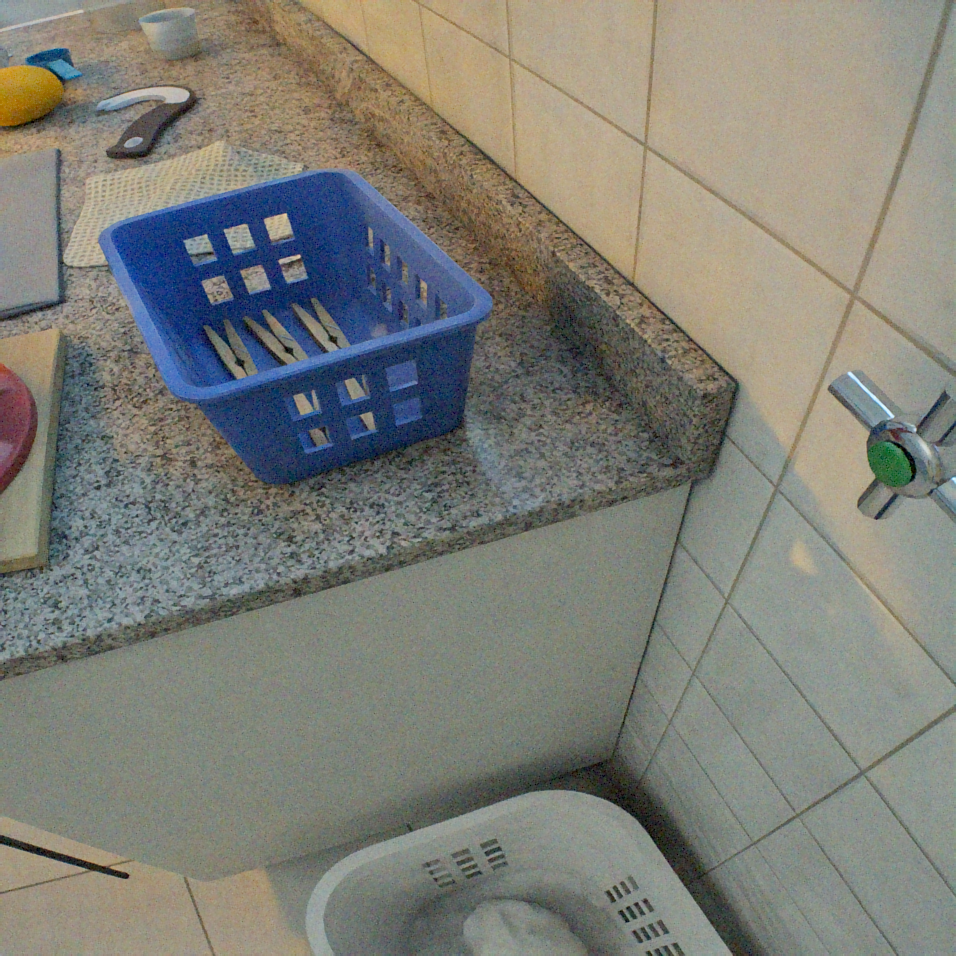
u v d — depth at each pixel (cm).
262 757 68.8
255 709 60.0
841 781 50.7
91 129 81.9
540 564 55.2
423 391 45.2
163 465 49.7
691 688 70.2
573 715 87.6
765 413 41.8
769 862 69.9
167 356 40.1
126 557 45.4
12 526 45.2
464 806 108.3
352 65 72.3
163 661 49.8
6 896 109.8
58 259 64.7
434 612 56.0
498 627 61.5
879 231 28.9
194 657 50.6
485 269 60.8
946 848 41.6
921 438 21.4
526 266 56.1
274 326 55.4
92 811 67.7
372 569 45.8
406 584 51.5
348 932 89.7
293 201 51.9
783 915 72.2
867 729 45.2
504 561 53.2
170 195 66.9
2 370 52.6
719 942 81.7
